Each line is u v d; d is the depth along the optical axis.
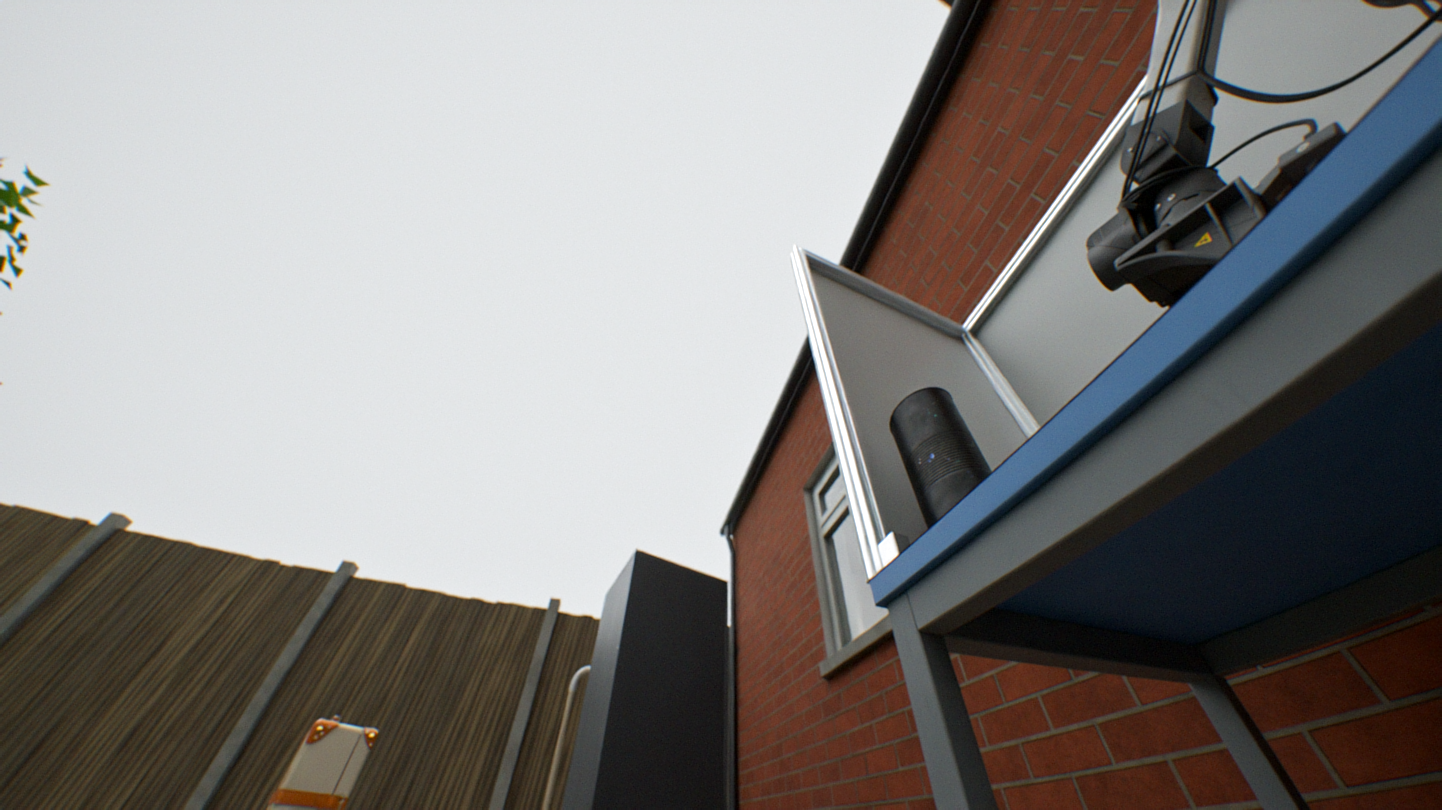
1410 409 0.223
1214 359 0.192
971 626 0.392
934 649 0.357
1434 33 0.407
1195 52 0.368
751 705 2.834
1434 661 0.427
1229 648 0.501
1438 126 0.124
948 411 0.480
